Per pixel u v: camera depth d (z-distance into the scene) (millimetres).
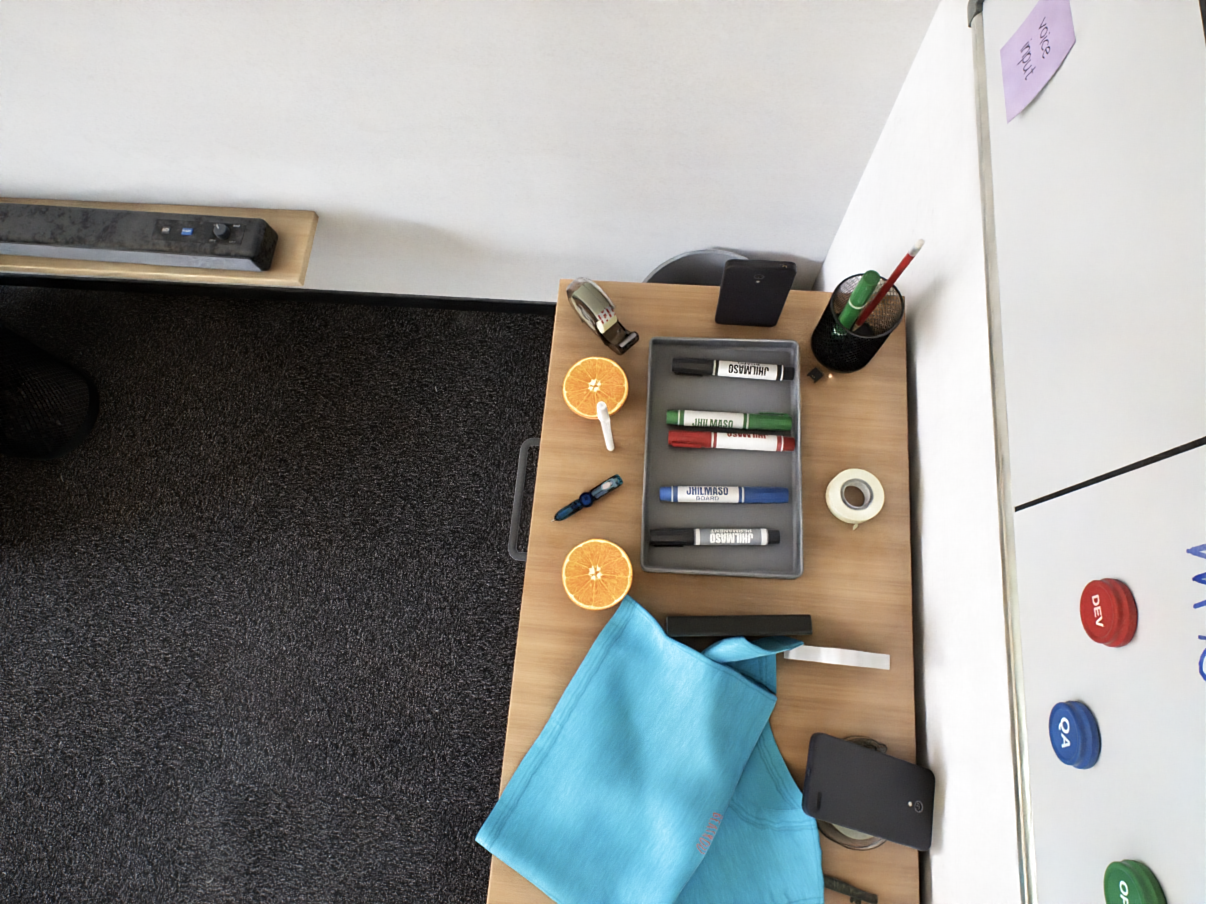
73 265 1359
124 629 1567
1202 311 358
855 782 649
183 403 1706
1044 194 523
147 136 1188
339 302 1745
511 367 1680
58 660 1557
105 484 1662
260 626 1551
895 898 669
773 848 681
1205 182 362
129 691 1530
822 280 1383
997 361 572
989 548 602
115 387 1728
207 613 1565
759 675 723
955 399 696
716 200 1222
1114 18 451
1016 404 543
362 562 1575
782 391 805
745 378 812
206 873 1424
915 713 744
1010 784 541
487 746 1457
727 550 761
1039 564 494
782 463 783
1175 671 359
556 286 1577
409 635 1527
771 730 715
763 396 805
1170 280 383
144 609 1576
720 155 1109
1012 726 506
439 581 1554
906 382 804
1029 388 525
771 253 1369
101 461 1678
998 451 556
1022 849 482
